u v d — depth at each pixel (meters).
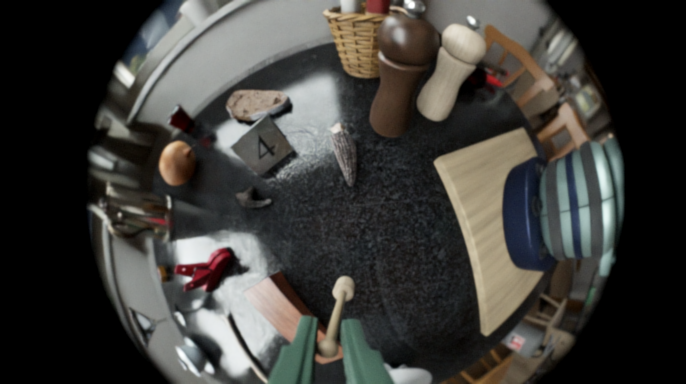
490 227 0.141
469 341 0.112
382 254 0.159
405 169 0.181
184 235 0.168
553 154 0.491
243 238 0.167
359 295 0.148
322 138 0.196
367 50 0.163
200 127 0.231
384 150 0.189
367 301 0.146
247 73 0.328
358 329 0.063
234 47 0.248
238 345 0.110
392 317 0.138
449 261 0.152
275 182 0.184
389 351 0.123
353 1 0.099
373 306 0.144
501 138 0.171
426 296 0.143
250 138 0.149
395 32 0.066
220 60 0.257
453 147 0.187
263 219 0.173
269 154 0.177
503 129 0.196
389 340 0.129
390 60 0.094
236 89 0.250
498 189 0.151
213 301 0.139
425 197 0.172
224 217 0.175
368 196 0.175
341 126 0.178
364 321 0.139
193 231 0.170
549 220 0.071
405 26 0.060
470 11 0.233
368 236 0.164
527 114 0.531
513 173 0.140
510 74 0.721
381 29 0.071
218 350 0.104
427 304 0.140
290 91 0.226
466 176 0.158
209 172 0.196
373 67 0.199
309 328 0.058
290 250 0.163
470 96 0.216
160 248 0.158
